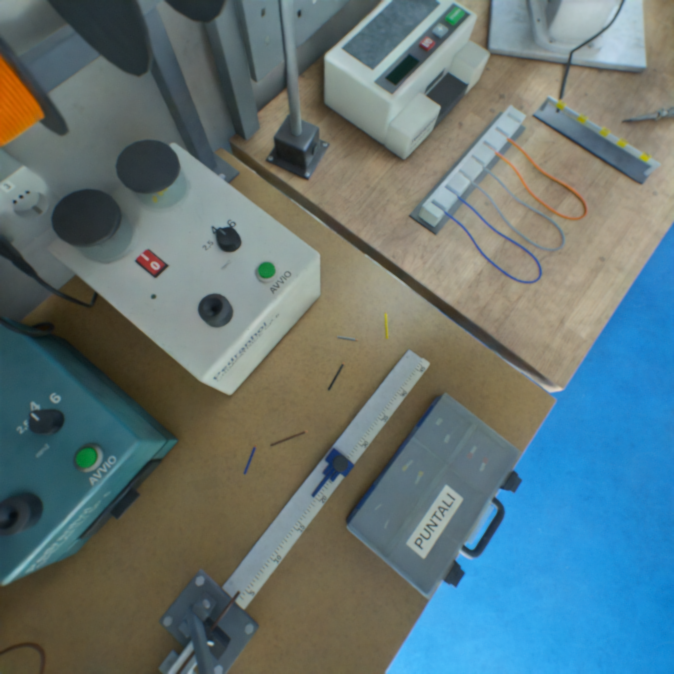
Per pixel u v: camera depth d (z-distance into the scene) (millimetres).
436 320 625
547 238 677
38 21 410
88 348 582
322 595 513
